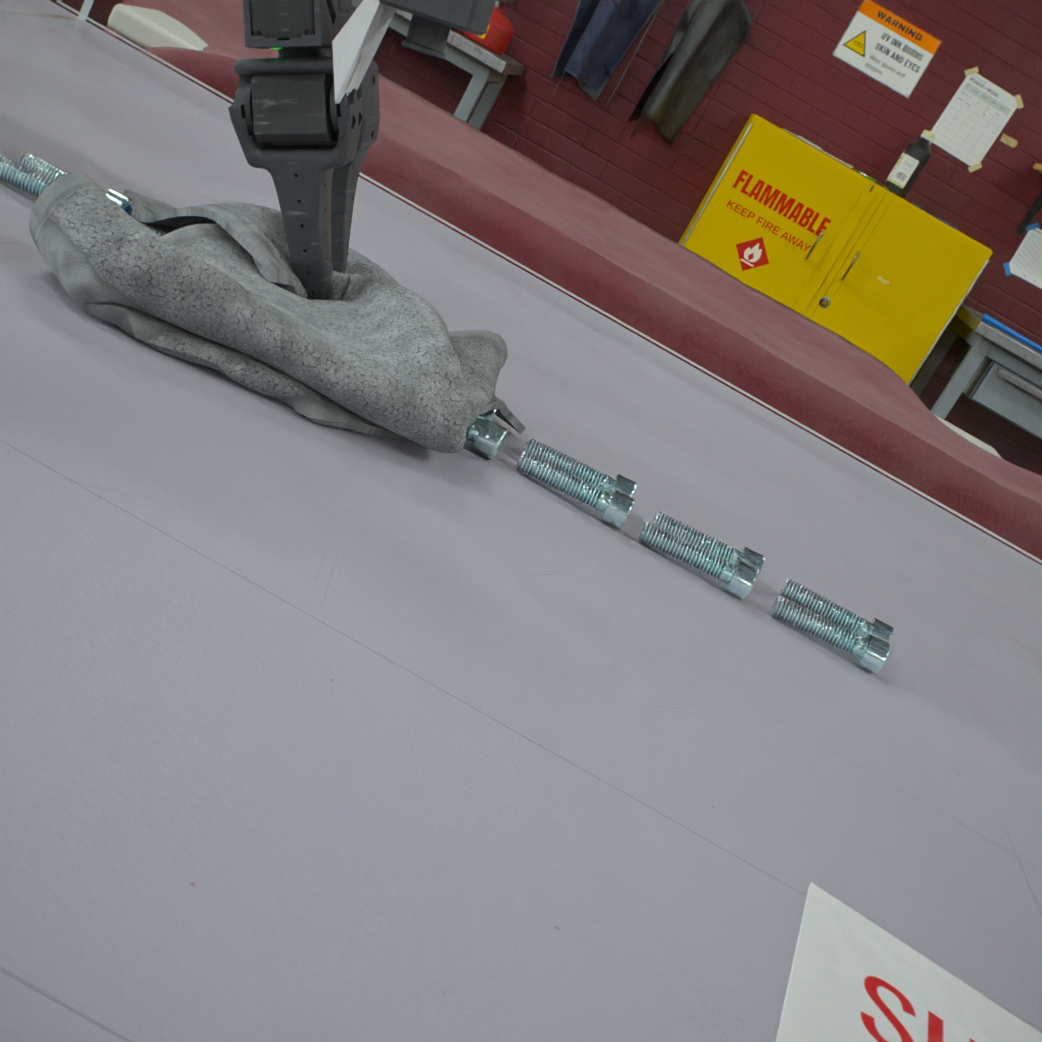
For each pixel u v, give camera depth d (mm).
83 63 914
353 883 299
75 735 295
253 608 383
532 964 306
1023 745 636
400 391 533
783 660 571
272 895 282
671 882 367
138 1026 235
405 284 823
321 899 289
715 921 361
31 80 798
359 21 542
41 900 249
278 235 624
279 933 273
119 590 356
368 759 345
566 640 475
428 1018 274
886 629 636
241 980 257
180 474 435
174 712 321
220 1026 245
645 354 1016
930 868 461
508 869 334
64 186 509
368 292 596
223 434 481
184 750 310
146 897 263
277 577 407
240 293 512
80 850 266
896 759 536
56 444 410
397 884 306
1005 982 415
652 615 539
